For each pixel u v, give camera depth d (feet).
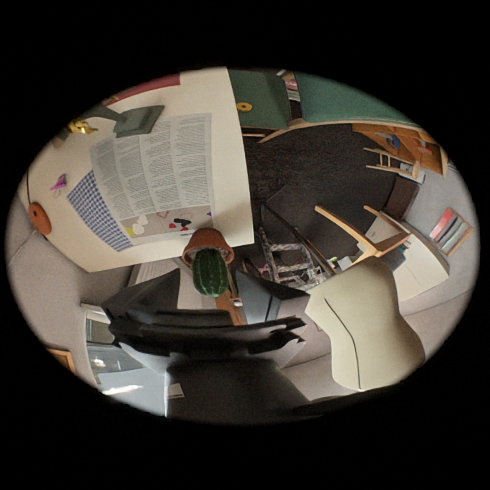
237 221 0.815
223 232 0.873
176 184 0.509
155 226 0.692
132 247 0.781
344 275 0.810
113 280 1.328
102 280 1.090
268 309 0.203
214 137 0.327
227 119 0.233
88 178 0.231
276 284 0.256
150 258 0.936
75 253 0.574
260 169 2.373
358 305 0.598
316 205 3.595
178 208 0.635
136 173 0.374
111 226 0.569
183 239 0.848
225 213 0.743
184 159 0.401
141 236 0.722
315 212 3.865
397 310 0.352
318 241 5.502
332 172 2.493
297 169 2.431
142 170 0.374
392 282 0.502
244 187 0.614
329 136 1.357
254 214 3.549
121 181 0.371
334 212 4.000
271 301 0.201
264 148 1.867
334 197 3.362
